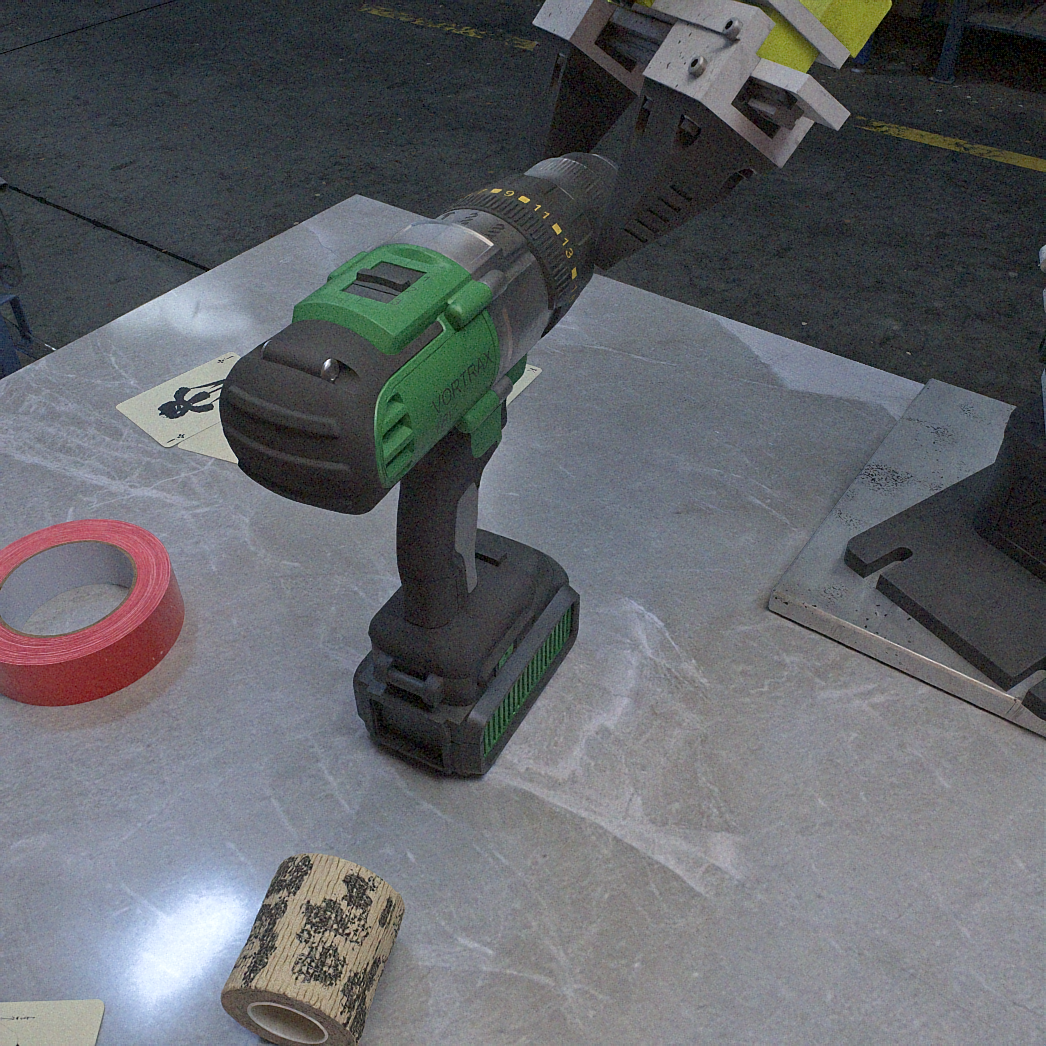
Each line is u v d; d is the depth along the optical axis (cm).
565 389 66.2
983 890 40.5
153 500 58.2
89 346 70.2
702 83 31.7
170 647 49.9
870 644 48.9
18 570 50.1
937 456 58.6
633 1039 36.4
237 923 39.6
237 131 285.8
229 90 309.8
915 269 226.1
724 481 59.3
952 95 305.4
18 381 67.1
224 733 46.3
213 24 358.6
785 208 248.7
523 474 59.8
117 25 358.6
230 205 250.9
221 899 40.4
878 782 44.3
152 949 38.9
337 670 49.0
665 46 34.2
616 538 55.8
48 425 63.6
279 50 337.2
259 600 52.4
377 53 334.4
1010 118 292.0
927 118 291.8
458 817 43.1
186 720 46.8
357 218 84.5
